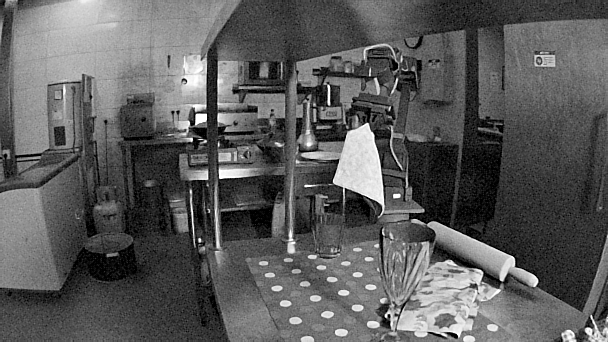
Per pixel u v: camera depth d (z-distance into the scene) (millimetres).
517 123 1391
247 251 819
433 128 2853
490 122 4678
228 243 861
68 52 3002
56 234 1930
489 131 4200
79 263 2433
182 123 3528
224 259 773
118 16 3106
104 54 3144
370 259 773
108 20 3079
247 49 587
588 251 1004
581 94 1022
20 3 2658
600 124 946
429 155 2670
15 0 1974
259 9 298
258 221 3623
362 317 554
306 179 1868
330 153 2089
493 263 632
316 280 684
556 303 504
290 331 519
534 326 455
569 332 382
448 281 599
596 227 973
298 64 3805
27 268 1729
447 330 455
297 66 3806
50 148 2830
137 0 3133
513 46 1346
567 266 1106
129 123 2802
